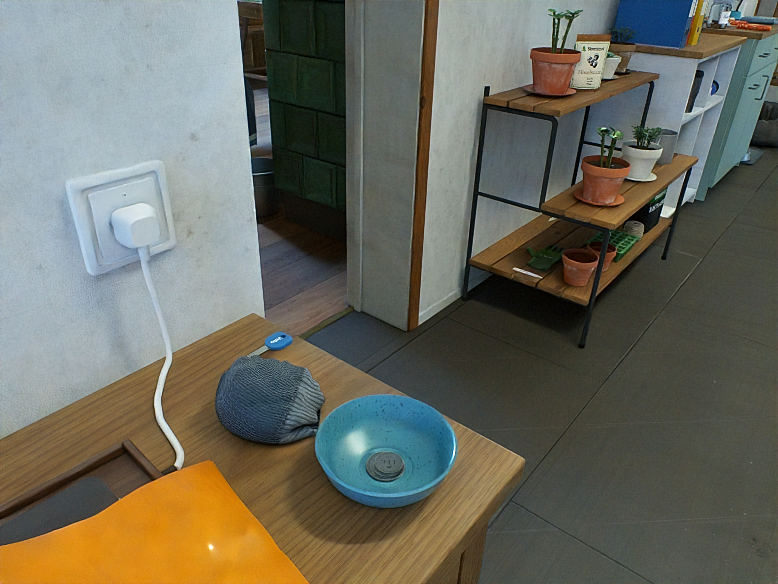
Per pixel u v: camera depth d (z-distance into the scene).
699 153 3.199
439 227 2.033
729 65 2.964
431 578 0.400
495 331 2.115
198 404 0.536
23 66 0.429
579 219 1.858
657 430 1.691
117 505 0.410
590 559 1.320
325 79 2.401
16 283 0.476
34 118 0.446
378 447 0.488
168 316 0.605
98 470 0.453
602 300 2.331
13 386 0.502
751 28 3.002
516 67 2.077
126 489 0.438
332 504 0.444
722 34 2.985
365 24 1.713
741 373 1.940
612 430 1.686
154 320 0.593
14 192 0.452
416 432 0.493
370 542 0.416
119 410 0.526
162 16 0.496
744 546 1.362
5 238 0.458
